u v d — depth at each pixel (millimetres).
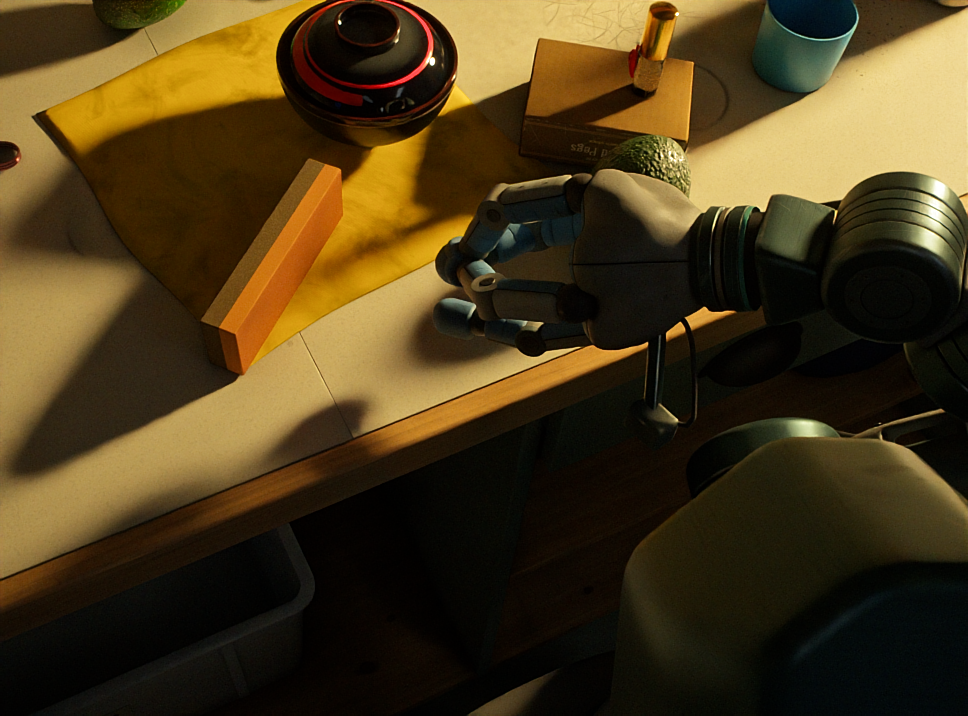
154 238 825
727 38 982
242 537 746
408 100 822
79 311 790
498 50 954
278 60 837
